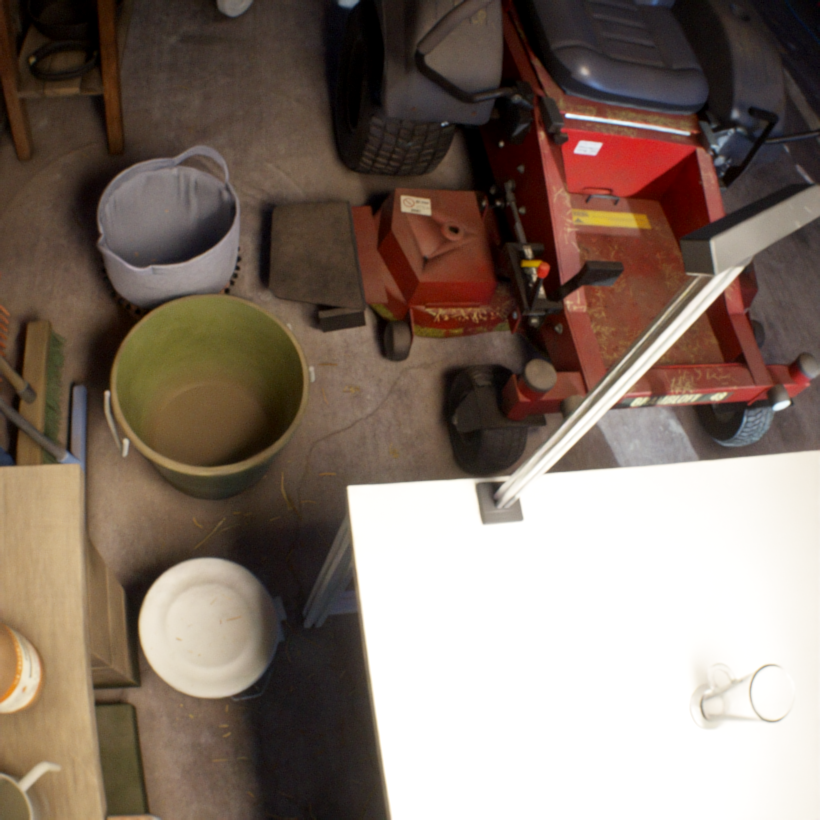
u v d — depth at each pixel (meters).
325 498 1.852
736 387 1.820
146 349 1.648
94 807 0.681
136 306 1.776
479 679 0.891
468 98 1.734
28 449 1.570
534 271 1.792
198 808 1.421
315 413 1.955
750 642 1.010
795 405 2.446
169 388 1.837
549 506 1.032
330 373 2.023
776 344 2.562
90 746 0.713
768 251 2.811
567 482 1.058
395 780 0.806
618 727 0.903
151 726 1.480
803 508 1.154
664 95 1.839
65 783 0.683
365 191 2.370
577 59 1.745
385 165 2.188
